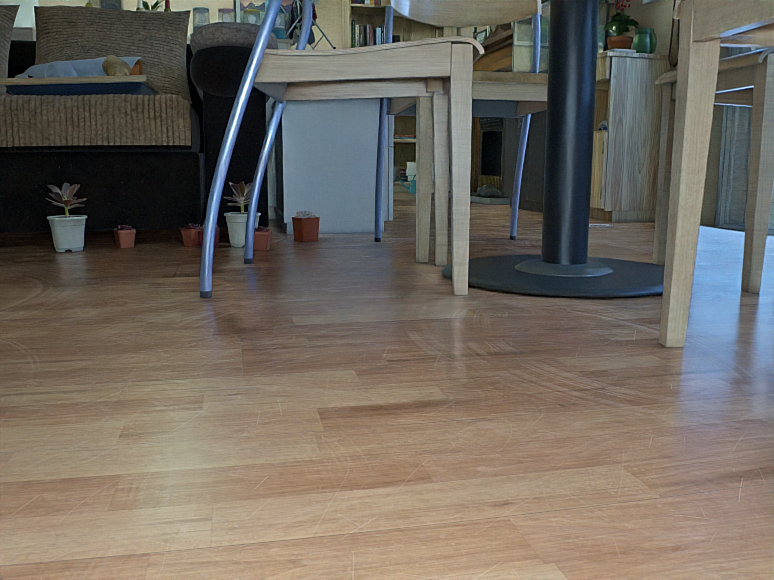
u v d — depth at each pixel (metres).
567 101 1.468
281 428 0.671
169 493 0.535
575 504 0.521
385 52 1.266
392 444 0.634
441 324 1.106
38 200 2.073
